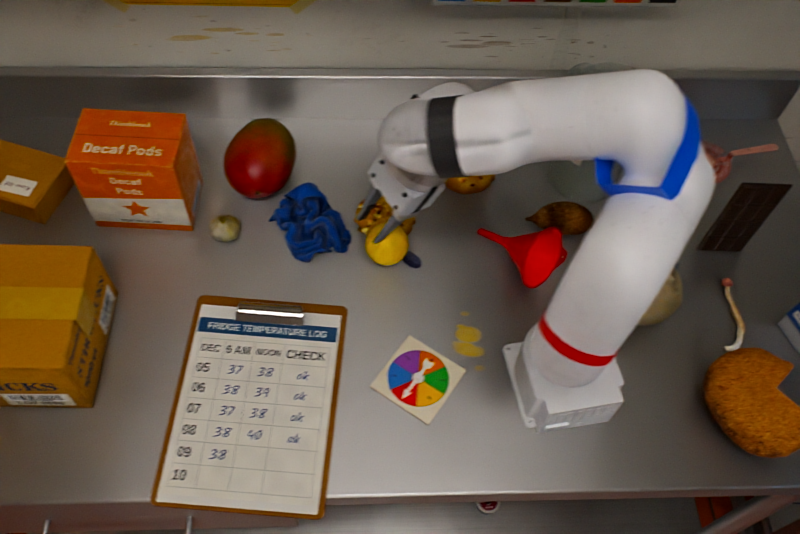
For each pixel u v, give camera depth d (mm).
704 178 686
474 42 1250
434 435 1046
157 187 1118
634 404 1081
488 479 1016
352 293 1162
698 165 674
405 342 1115
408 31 1227
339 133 1333
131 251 1188
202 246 1197
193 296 1149
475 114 702
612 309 676
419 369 1093
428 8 1189
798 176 1318
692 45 1271
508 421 1061
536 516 1631
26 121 1322
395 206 889
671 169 645
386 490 1004
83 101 1296
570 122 679
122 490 992
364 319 1138
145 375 1078
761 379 1021
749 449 1016
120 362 1087
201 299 1143
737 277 1202
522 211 1256
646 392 1092
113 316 1126
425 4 1183
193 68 1265
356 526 1607
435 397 1071
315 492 993
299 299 1153
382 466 1021
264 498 987
